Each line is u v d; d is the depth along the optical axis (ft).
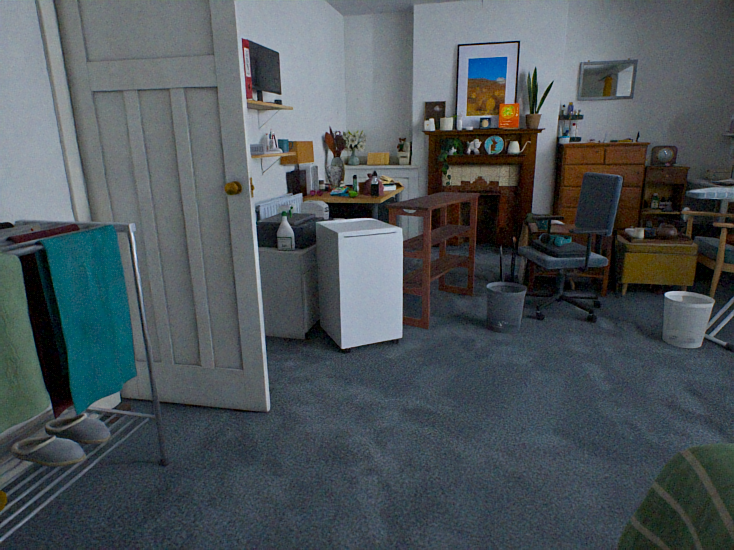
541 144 16.704
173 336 7.129
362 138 18.877
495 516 5.131
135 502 5.411
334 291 9.017
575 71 16.563
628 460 5.989
